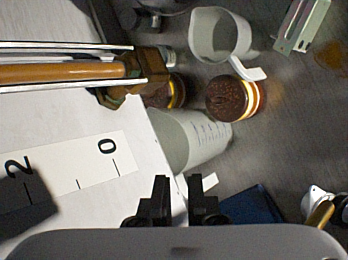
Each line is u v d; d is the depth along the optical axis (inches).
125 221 5.50
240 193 27.97
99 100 11.56
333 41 22.60
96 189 10.17
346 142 23.05
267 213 26.90
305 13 20.57
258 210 27.33
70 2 30.35
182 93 28.86
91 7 31.52
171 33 30.18
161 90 27.84
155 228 4.16
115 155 11.17
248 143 27.43
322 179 24.36
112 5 33.70
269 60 25.54
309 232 3.91
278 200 26.55
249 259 3.48
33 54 10.65
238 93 24.12
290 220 26.15
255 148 27.14
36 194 8.66
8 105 9.08
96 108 11.43
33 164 8.93
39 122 9.63
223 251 3.63
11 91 6.86
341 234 23.91
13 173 8.41
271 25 25.05
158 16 29.81
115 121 11.82
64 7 29.54
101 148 10.86
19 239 7.87
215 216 5.61
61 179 9.39
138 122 12.63
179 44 29.87
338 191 23.76
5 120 8.85
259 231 3.99
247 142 27.47
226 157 28.72
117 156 11.21
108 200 10.32
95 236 4.01
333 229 24.23
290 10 21.55
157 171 12.33
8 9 24.90
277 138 26.00
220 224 5.33
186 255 3.59
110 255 3.63
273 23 24.94
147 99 28.70
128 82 9.62
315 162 24.53
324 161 24.13
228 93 24.55
